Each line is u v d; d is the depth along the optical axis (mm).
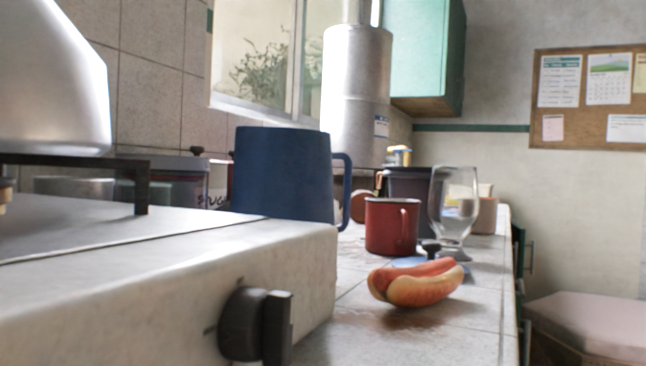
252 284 220
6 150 230
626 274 2450
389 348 316
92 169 672
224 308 196
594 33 2504
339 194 1206
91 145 273
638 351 1625
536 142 2603
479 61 2733
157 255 193
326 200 457
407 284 382
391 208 654
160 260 183
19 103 228
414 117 2833
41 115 238
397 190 833
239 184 441
